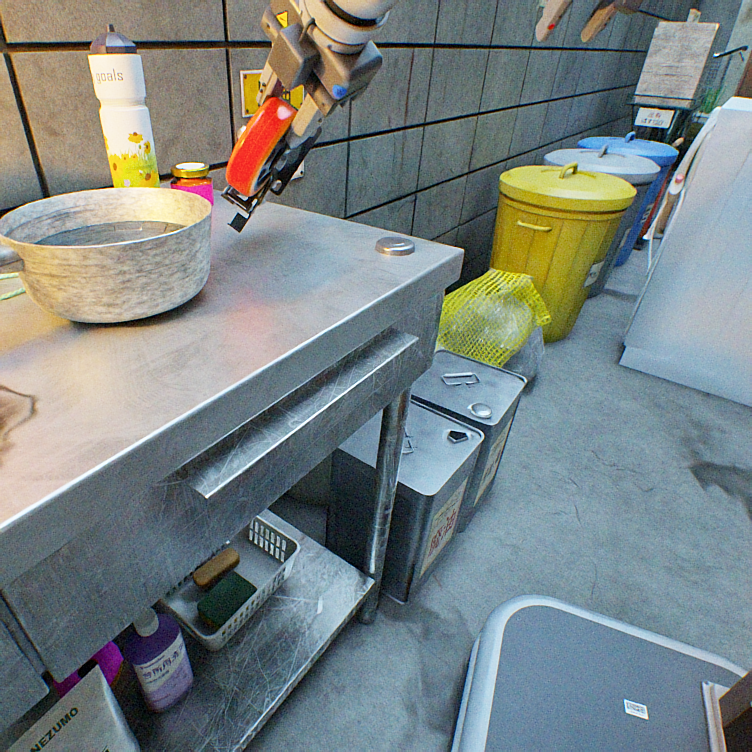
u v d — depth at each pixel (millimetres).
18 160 705
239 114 970
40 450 306
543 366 1904
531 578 1154
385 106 1321
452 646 1023
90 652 365
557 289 1891
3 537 260
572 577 1156
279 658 833
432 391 1161
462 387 1175
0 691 311
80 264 379
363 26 375
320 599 922
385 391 603
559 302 1924
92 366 383
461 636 1041
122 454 305
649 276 1744
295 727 900
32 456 301
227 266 550
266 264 555
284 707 927
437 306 629
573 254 1798
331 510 1112
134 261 389
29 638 315
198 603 874
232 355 397
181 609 901
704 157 1482
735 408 1696
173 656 709
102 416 333
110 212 523
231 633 846
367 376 474
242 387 369
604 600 1107
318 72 411
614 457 1491
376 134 1358
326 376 473
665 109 3076
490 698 708
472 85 1643
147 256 393
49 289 400
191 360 391
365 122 1282
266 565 978
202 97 893
